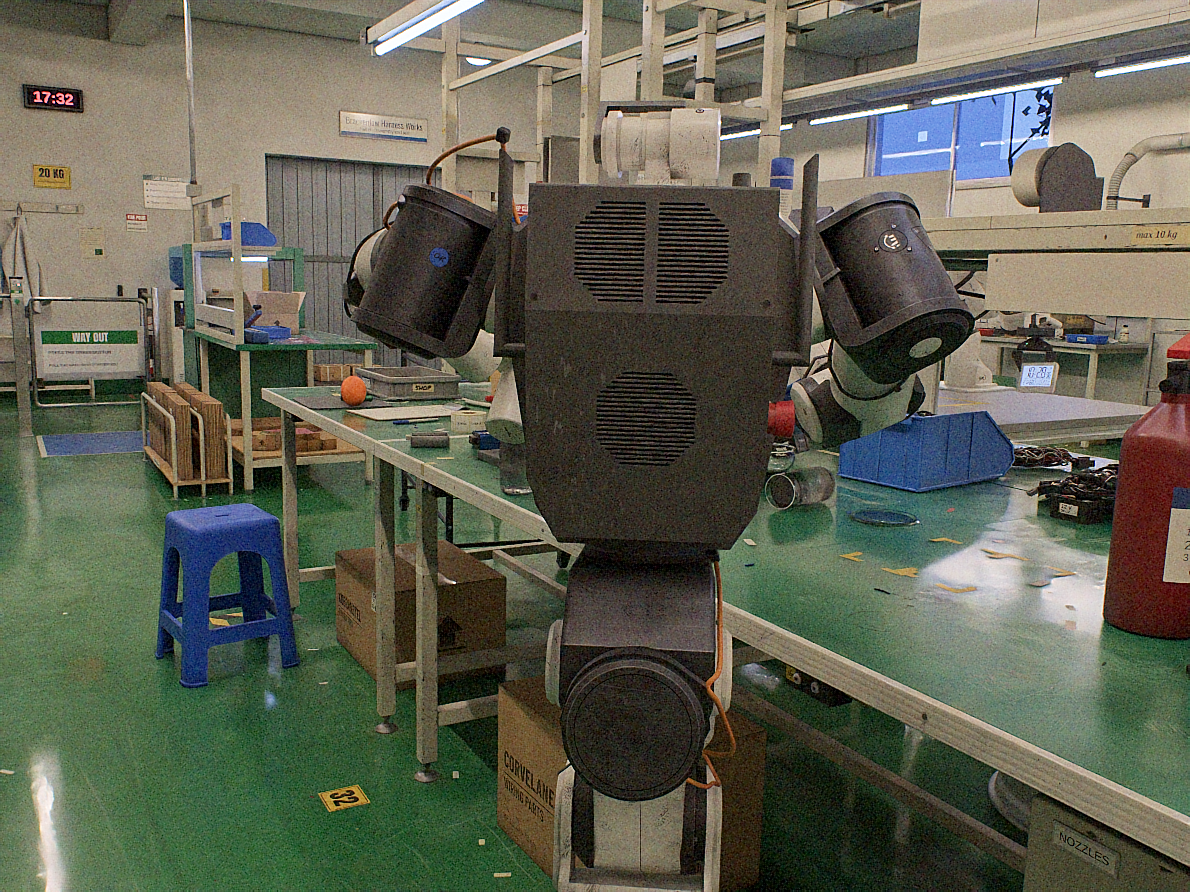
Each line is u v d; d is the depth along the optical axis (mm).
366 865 2123
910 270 925
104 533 4688
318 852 2166
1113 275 1486
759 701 2583
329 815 2314
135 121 9459
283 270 10588
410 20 3076
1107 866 910
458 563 3264
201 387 6615
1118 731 949
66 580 3979
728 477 850
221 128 9828
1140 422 1213
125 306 9655
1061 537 1688
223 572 4135
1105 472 1865
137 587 3915
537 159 3786
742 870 2065
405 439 2502
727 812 2018
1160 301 1428
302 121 10182
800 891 2071
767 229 805
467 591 3070
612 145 991
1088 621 1261
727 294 809
